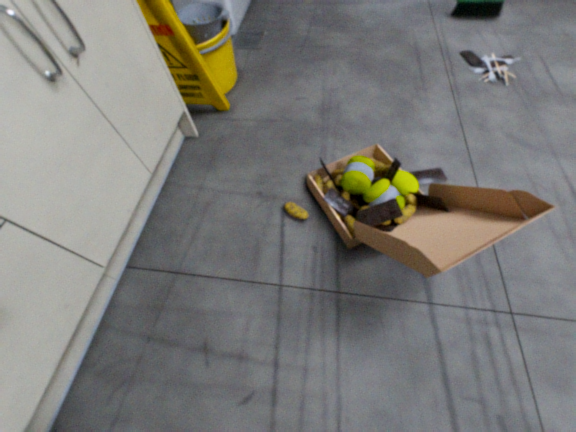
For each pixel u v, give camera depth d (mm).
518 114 1184
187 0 1517
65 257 628
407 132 1163
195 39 1248
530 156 1063
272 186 1053
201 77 1093
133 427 686
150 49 853
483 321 770
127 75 768
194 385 726
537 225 912
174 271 895
